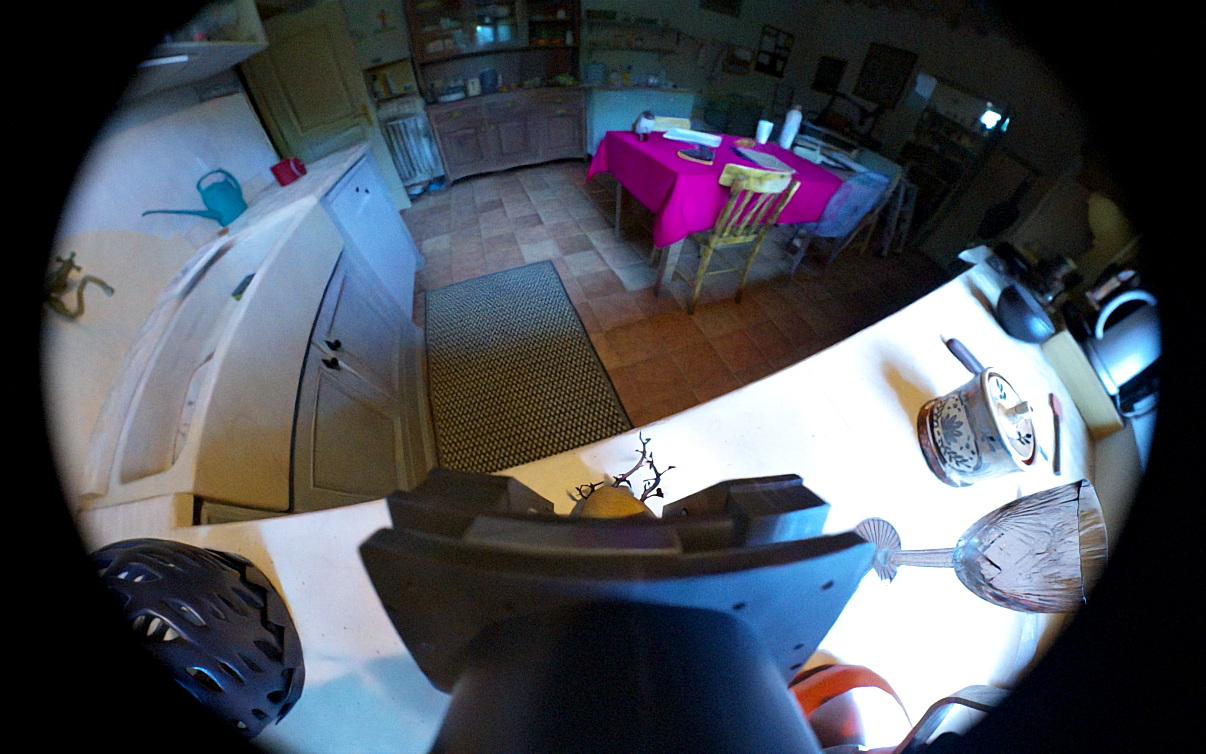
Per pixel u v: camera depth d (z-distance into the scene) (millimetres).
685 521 54
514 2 1262
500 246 1782
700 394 1195
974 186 1367
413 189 2419
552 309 1450
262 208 576
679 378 1239
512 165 2532
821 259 1855
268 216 517
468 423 1092
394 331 1059
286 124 1051
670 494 179
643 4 1557
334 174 664
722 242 1154
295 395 408
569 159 2828
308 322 500
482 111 1939
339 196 736
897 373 236
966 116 1405
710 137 1204
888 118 1843
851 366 241
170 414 255
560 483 183
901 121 1596
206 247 412
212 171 425
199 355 369
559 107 2140
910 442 190
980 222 1474
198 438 178
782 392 225
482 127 2073
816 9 1494
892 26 982
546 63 1965
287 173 658
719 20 1766
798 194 1036
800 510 57
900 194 1534
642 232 1895
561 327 1383
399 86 1667
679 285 1584
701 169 894
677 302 1504
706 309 1482
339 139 1403
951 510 144
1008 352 262
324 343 576
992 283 409
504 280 1576
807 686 75
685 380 1236
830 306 1549
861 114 1971
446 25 1267
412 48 1282
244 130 570
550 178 2471
